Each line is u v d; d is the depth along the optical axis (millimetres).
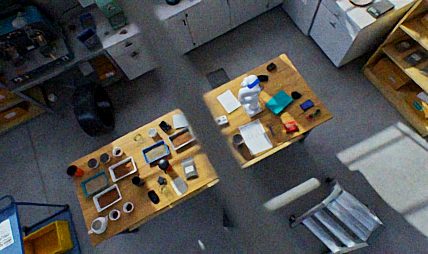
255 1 3823
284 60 2886
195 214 3350
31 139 3974
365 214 2465
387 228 3079
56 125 4004
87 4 3347
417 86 3402
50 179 3734
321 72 3785
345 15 3077
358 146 3396
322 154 3412
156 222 3376
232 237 3216
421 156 3285
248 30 4164
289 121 2655
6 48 3078
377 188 3217
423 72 3018
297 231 3159
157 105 3920
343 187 2997
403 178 3225
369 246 3041
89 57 3261
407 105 3338
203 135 429
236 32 4179
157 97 3964
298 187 3315
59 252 3169
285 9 4121
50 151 3875
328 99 3642
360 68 3737
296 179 3348
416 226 3066
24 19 2898
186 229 3306
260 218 378
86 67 3967
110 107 3951
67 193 3639
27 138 3987
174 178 2601
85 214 2592
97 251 3351
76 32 3378
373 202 3174
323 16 3426
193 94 455
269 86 2806
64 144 3886
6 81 3243
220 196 3385
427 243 3015
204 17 3613
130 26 3315
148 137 2777
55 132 3967
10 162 3890
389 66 3317
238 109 2761
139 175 2654
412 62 3067
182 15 3405
